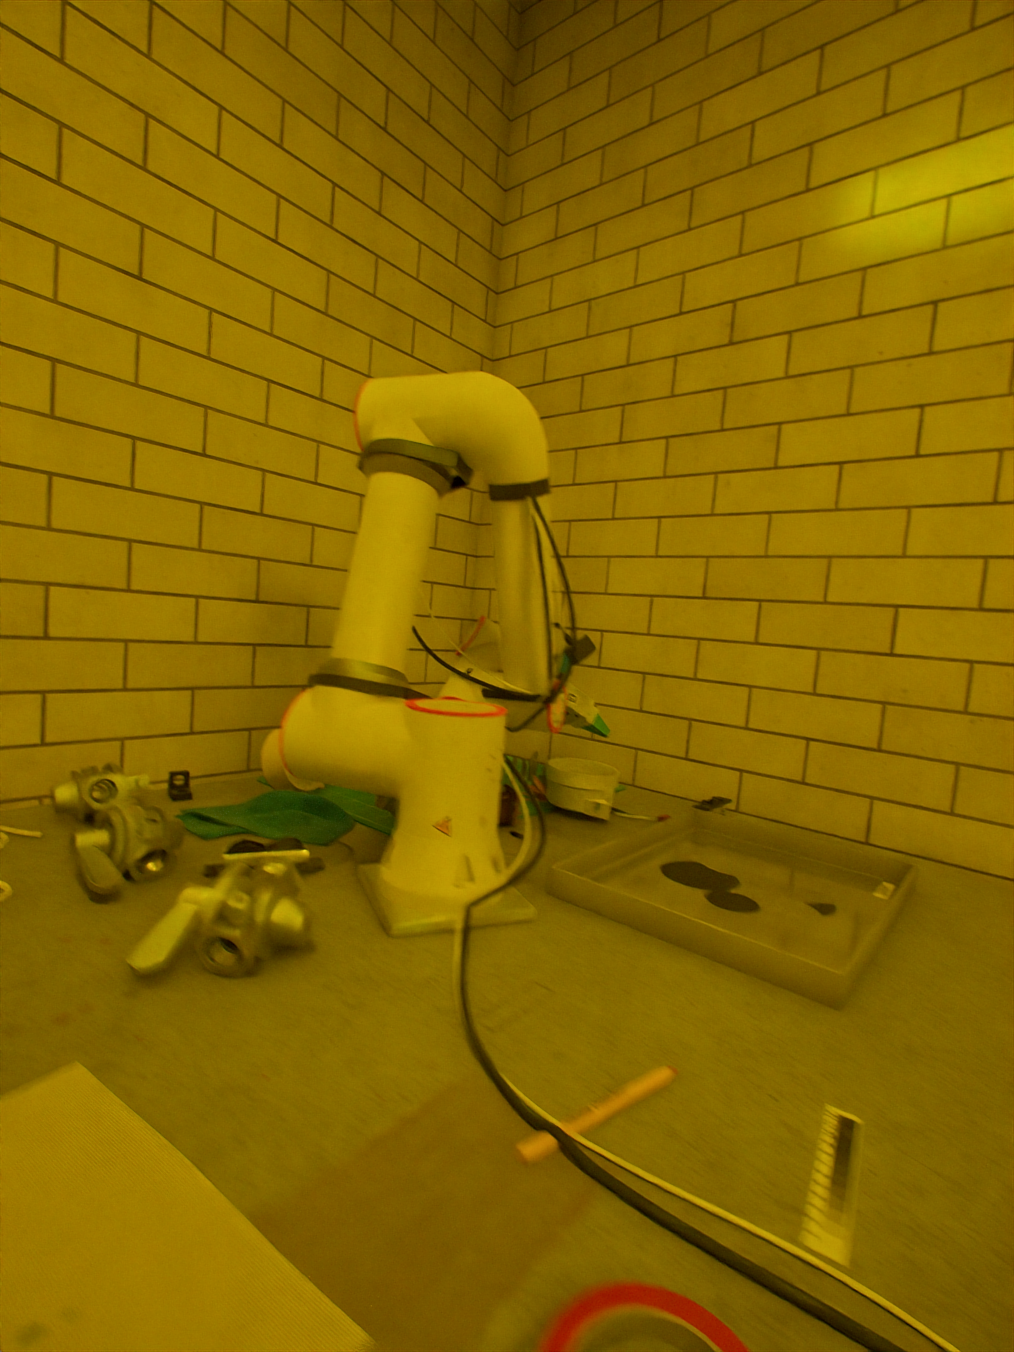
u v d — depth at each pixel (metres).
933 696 1.111
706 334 1.359
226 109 1.153
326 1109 0.429
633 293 1.465
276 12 1.200
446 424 0.799
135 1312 0.298
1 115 0.924
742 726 1.317
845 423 1.194
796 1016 0.583
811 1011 0.593
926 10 1.111
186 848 0.853
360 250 1.390
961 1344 0.315
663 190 1.418
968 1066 0.531
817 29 1.220
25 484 0.993
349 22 1.312
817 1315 0.320
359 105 1.350
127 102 1.038
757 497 1.295
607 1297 0.311
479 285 1.665
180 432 1.155
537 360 1.636
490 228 1.672
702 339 1.364
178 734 1.212
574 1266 0.337
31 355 0.981
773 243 1.273
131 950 0.599
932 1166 0.424
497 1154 0.404
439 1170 0.389
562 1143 0.406
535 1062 0.492
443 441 0.813
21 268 0.961
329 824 0.988
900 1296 0.336
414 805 0.715
